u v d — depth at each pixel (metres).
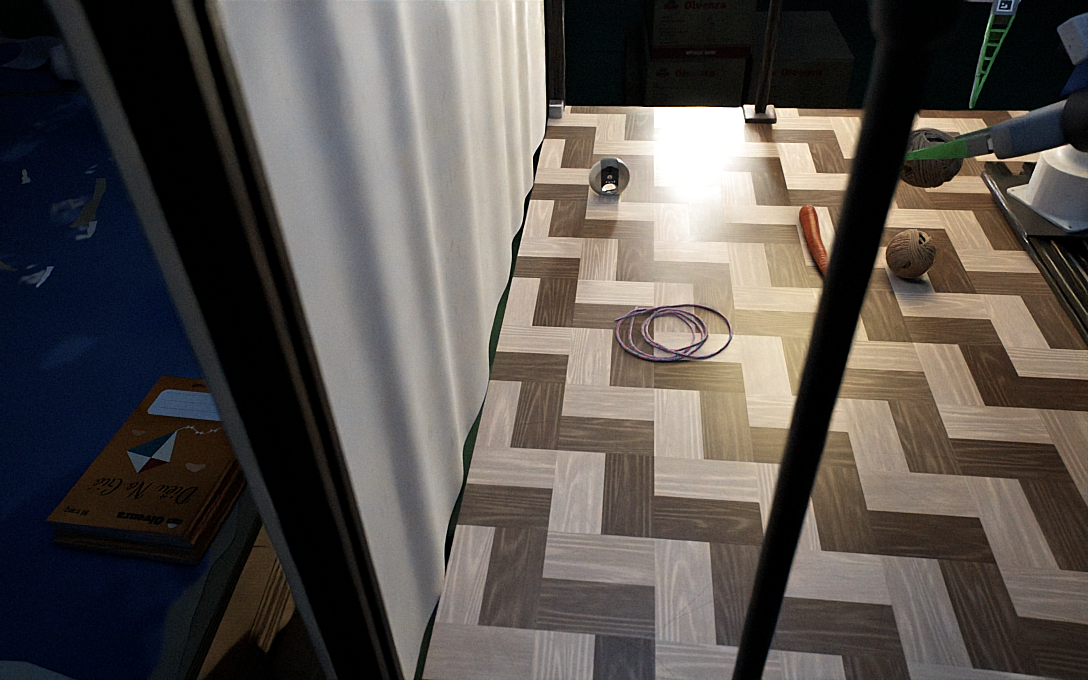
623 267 1.230
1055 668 0.739
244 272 0.311
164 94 0.275
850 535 0.850
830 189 1.385
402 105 0.618
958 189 1.371
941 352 1.062
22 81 2.026
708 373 1.044
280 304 0.344
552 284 1.202
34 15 4.705
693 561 0.830
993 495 0.884
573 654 0.758
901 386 1.016
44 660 0.852
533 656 0.758
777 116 1.604
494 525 0.872
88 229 1.492
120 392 1.156
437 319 0.758
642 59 3.339
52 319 1.290
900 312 1.127
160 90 0.274
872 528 0.855
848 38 4.115
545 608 0.795
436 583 0.793
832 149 1.493
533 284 1.203
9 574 0.932
